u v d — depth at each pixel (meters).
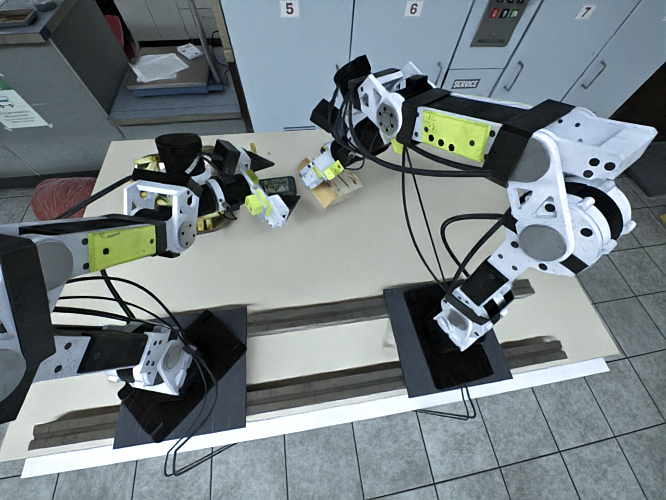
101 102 1.459
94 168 1.773
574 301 0.686
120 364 0.302
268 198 0.498
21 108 1.378
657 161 2.332
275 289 0.658
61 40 1.227
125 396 0.488
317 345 0.600
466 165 0.277
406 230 0.764
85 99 1.397
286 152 0.890
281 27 0.838
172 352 0.392
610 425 1.316
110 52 1.578
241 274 0.672
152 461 1.153
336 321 0.589
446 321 0.483
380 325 0.629
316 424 0.530
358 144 0.319
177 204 0.356
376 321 0.634
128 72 1.694
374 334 0.619
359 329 0.622
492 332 0.589
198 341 0.537
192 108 1.551
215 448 1.189
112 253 0.269
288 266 0.690
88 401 0.523
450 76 1.071
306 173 0.489
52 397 0.522
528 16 0.920
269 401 0.513
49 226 0.253
